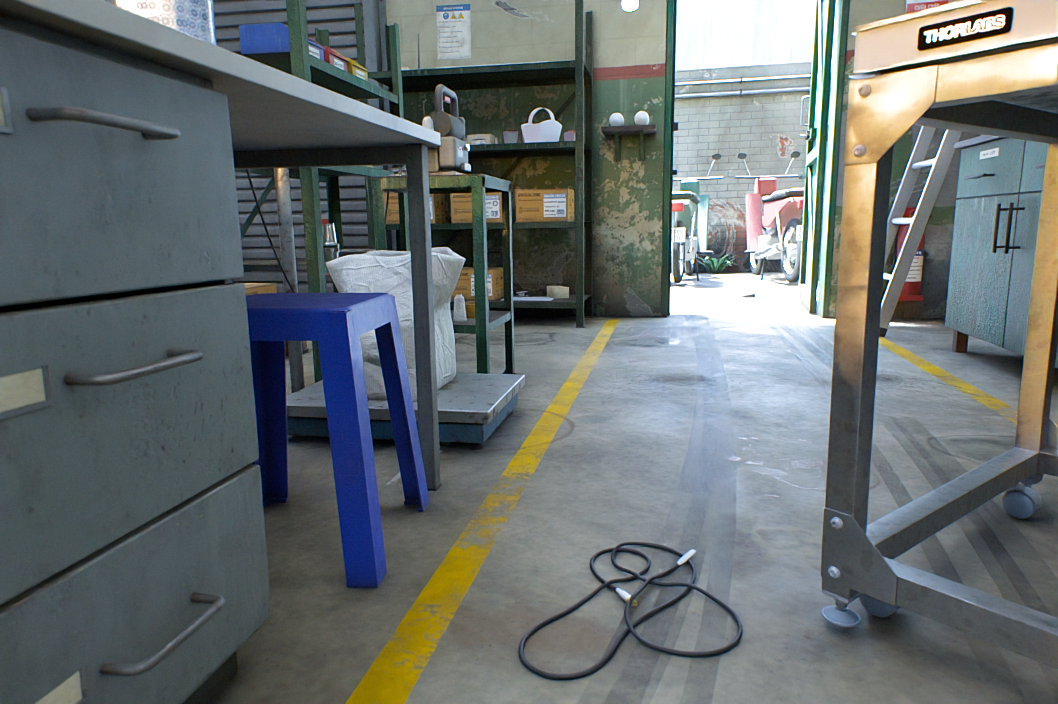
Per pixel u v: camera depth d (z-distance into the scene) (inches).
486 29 166.53
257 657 37.72
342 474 44.16
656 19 159.20
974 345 126.09
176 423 28.66
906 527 41.87
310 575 46.33
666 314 169.60
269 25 87.08
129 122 23.89
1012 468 51.81
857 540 37.45
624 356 120.69
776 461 66.81
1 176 21.29
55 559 23.34
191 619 29.88
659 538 50.83
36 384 22.46
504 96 168.33
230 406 32.07
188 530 29.52
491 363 116.34
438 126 91.36
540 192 155.47
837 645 38.01
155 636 27.86
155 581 27.76
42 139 22.60
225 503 31.88
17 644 22.15
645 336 141.78
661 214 166.05
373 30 168.25
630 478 62.82
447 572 46.31
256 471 34.17
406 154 56.10
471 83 167.37
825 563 39.05
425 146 56.59
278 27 86.90
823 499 57.64
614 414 83.98
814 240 166.73
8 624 21.83
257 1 173.85
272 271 185.58
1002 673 35.78
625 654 37.32
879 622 40.14
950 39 31.34
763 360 115.39
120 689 26.23
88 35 24.49
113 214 25.35
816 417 81.56
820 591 43.45
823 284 162.59
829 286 161.63
